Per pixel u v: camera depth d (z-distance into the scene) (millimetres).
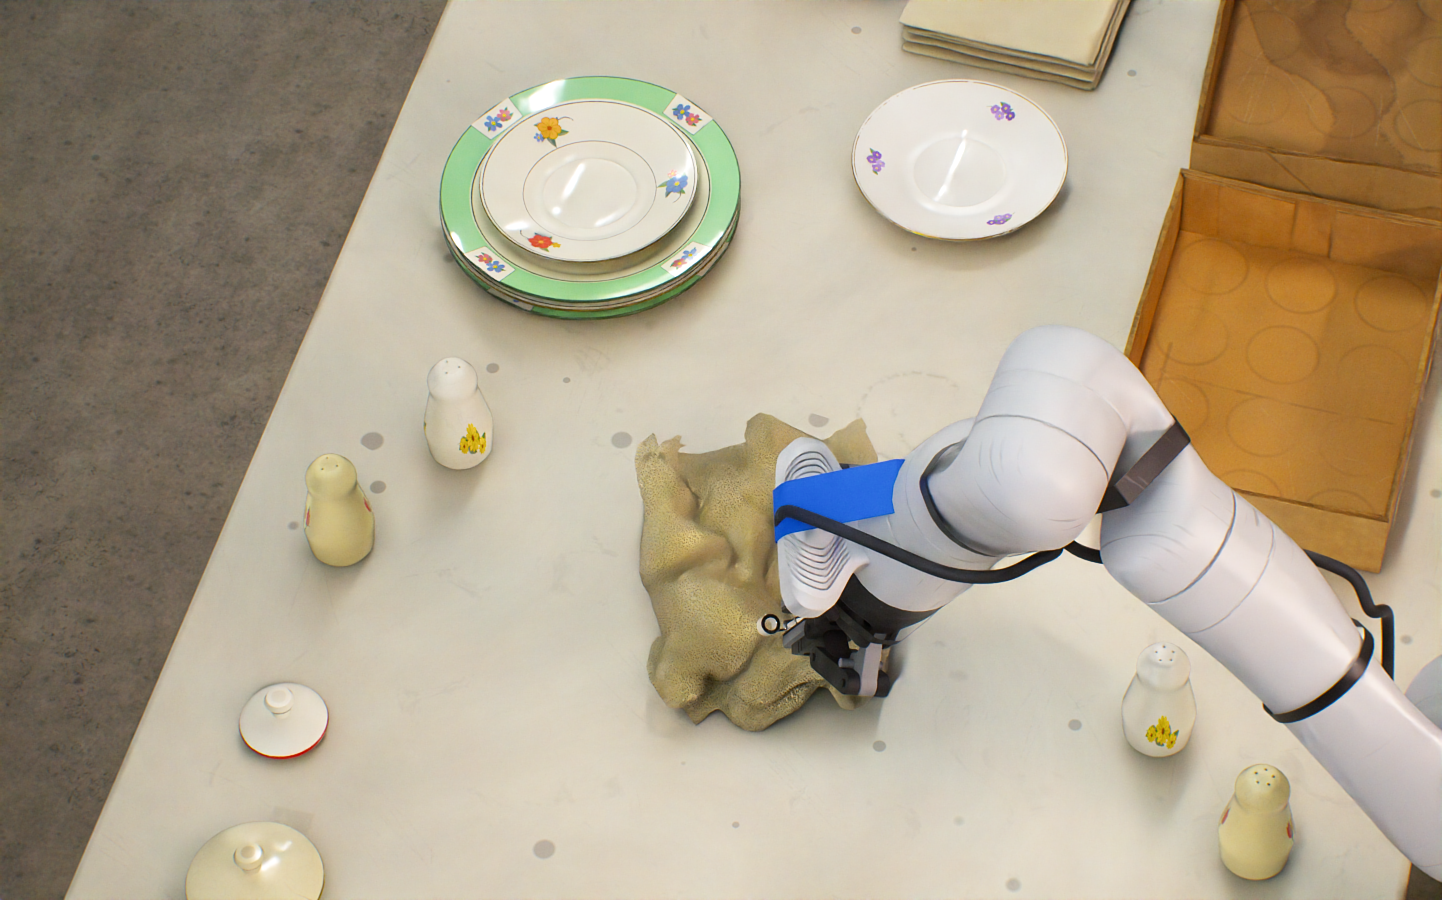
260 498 2355
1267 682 1825
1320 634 1812
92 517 3289
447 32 2608
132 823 2206
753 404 2391
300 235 3490
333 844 2192
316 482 2269
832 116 2546
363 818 2203
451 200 2460
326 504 2277
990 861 2171
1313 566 1825
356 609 2299
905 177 2501
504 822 2198
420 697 2256
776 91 2563
